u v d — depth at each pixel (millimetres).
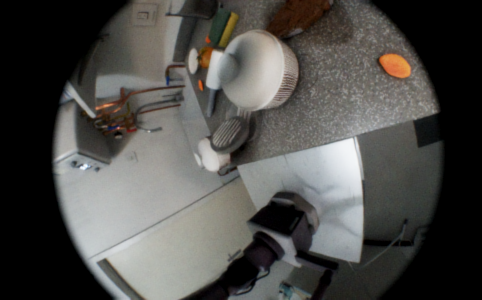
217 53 220
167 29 263
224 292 172
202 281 795
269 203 480
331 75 135
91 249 288
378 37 63
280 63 114
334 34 102
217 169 372
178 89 664
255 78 123
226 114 331
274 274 1008
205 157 335
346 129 150
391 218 599
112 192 531
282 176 433
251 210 1354
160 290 540
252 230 406
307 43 135
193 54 359
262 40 101
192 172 952
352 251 287
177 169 879
